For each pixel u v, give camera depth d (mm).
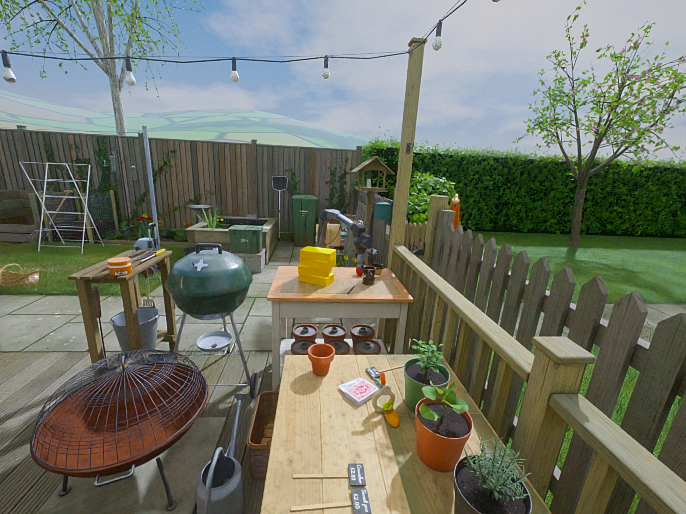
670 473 539
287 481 674
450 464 704
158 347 2376
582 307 1023
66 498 1259
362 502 632
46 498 1288
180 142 5515
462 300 1252
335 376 1028
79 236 5081
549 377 735
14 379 1964
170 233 5567
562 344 749
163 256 1979
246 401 1878
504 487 533
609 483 621
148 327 1890
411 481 688
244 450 1555
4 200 5442
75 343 2372
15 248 4598
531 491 680
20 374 2008
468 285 1762
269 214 6001
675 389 769
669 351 773
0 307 2867
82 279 1566
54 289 3213
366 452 754
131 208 5752
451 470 716
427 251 2264
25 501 1273
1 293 3157
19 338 2399
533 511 639
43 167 5435
